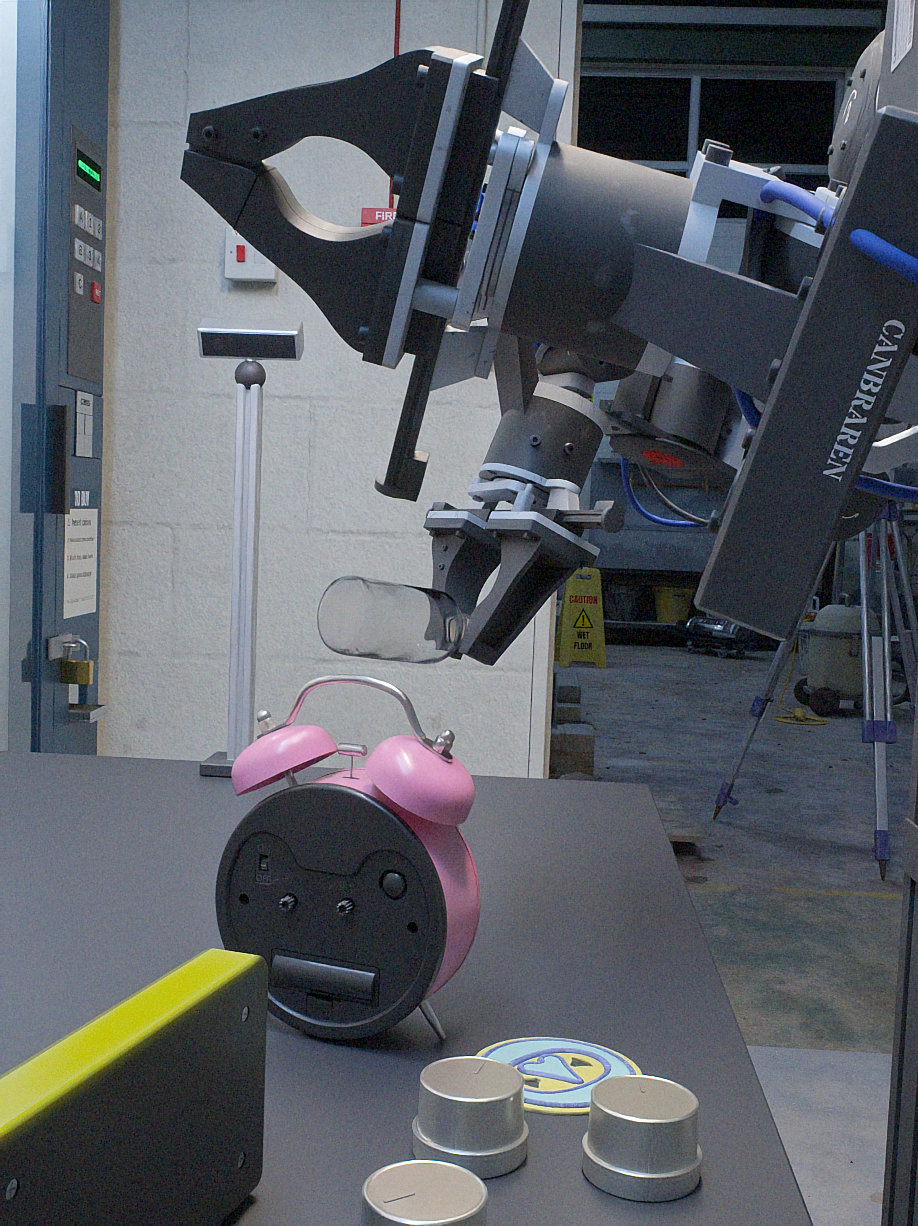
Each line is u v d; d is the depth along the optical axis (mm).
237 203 384
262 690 2302
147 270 2259
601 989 686
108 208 2255
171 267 2256
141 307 2264
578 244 362
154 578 2298
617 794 1167
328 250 384
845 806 4473
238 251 2200
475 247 369
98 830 971
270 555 2283
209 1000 422
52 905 790
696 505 10129
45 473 1922
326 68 2217
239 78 2226
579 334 378
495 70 366
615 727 5954
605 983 695
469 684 2281
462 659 2278
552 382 741
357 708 2295
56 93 1902
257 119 373
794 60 9751
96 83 2068
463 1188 422
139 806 1052
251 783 606
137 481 2287
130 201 2252
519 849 964
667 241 361
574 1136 523
